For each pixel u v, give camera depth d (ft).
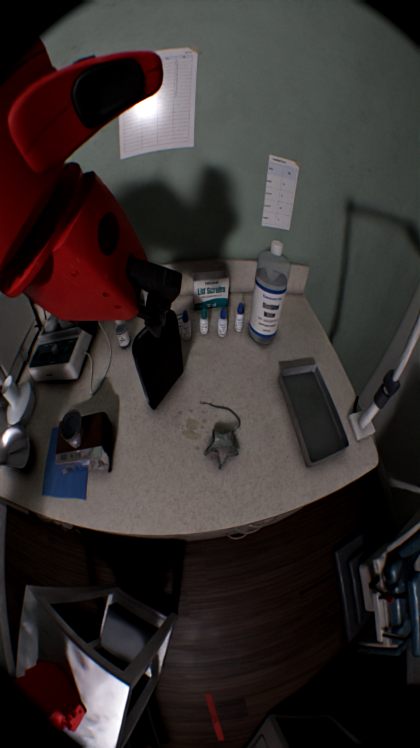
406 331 3.026
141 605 2.098
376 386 4.178
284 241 1.989
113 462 1.141
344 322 2.943
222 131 1.173
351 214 1.748
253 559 3.099
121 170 1.207
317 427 1.376
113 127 0.897
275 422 1.402
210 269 2.032
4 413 1.062
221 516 1.043
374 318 2.978
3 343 1.055
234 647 2.047
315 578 2.785
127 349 1.688
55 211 0.180
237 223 1.808
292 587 2.735
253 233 1.899
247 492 1.130
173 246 1.853
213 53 0.604
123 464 1.146
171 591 2.631
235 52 0.605
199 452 1.252
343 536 3.217
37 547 2.216
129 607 1.999
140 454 1.200
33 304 1.608
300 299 2.325
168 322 1.159
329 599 2.461
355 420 1.385
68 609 1.734
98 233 0.270
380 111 0.723
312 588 2.670
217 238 1.886
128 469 1.134
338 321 2.910
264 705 1.118
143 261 0.403
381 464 3.842
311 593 2.610
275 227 1.868
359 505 3.568
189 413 1.399
